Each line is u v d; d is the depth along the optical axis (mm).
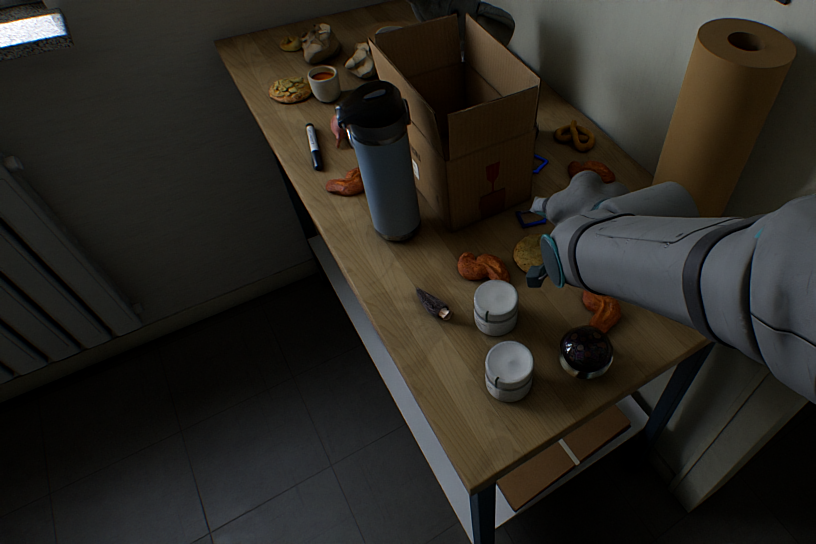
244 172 1557
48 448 1527
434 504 1489
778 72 657
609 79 1071
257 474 1513
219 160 1491
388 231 880
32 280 1313
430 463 1305
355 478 1521
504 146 856
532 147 896
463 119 764
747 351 246
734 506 1529
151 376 1680
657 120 1003
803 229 213
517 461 691
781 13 723
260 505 1463
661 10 891
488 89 950
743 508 1527
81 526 1407
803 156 781
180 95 1325
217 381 1682
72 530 1400
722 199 821
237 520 1437
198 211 1558
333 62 1240
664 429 1461
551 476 1264
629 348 801
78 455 1519
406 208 855
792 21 714
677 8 862
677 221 352
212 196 1551
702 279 265
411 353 776
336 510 1466
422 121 809
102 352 1681
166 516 1433
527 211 964
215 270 1727
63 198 1333
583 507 1505
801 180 799
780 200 845
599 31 1039
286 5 1324
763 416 1067
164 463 1518
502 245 916
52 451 1522
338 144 1045
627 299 380
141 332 1712
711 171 768
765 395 1037
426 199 970
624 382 766
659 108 986
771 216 228
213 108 1390
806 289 204
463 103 1051
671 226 340
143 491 1469
